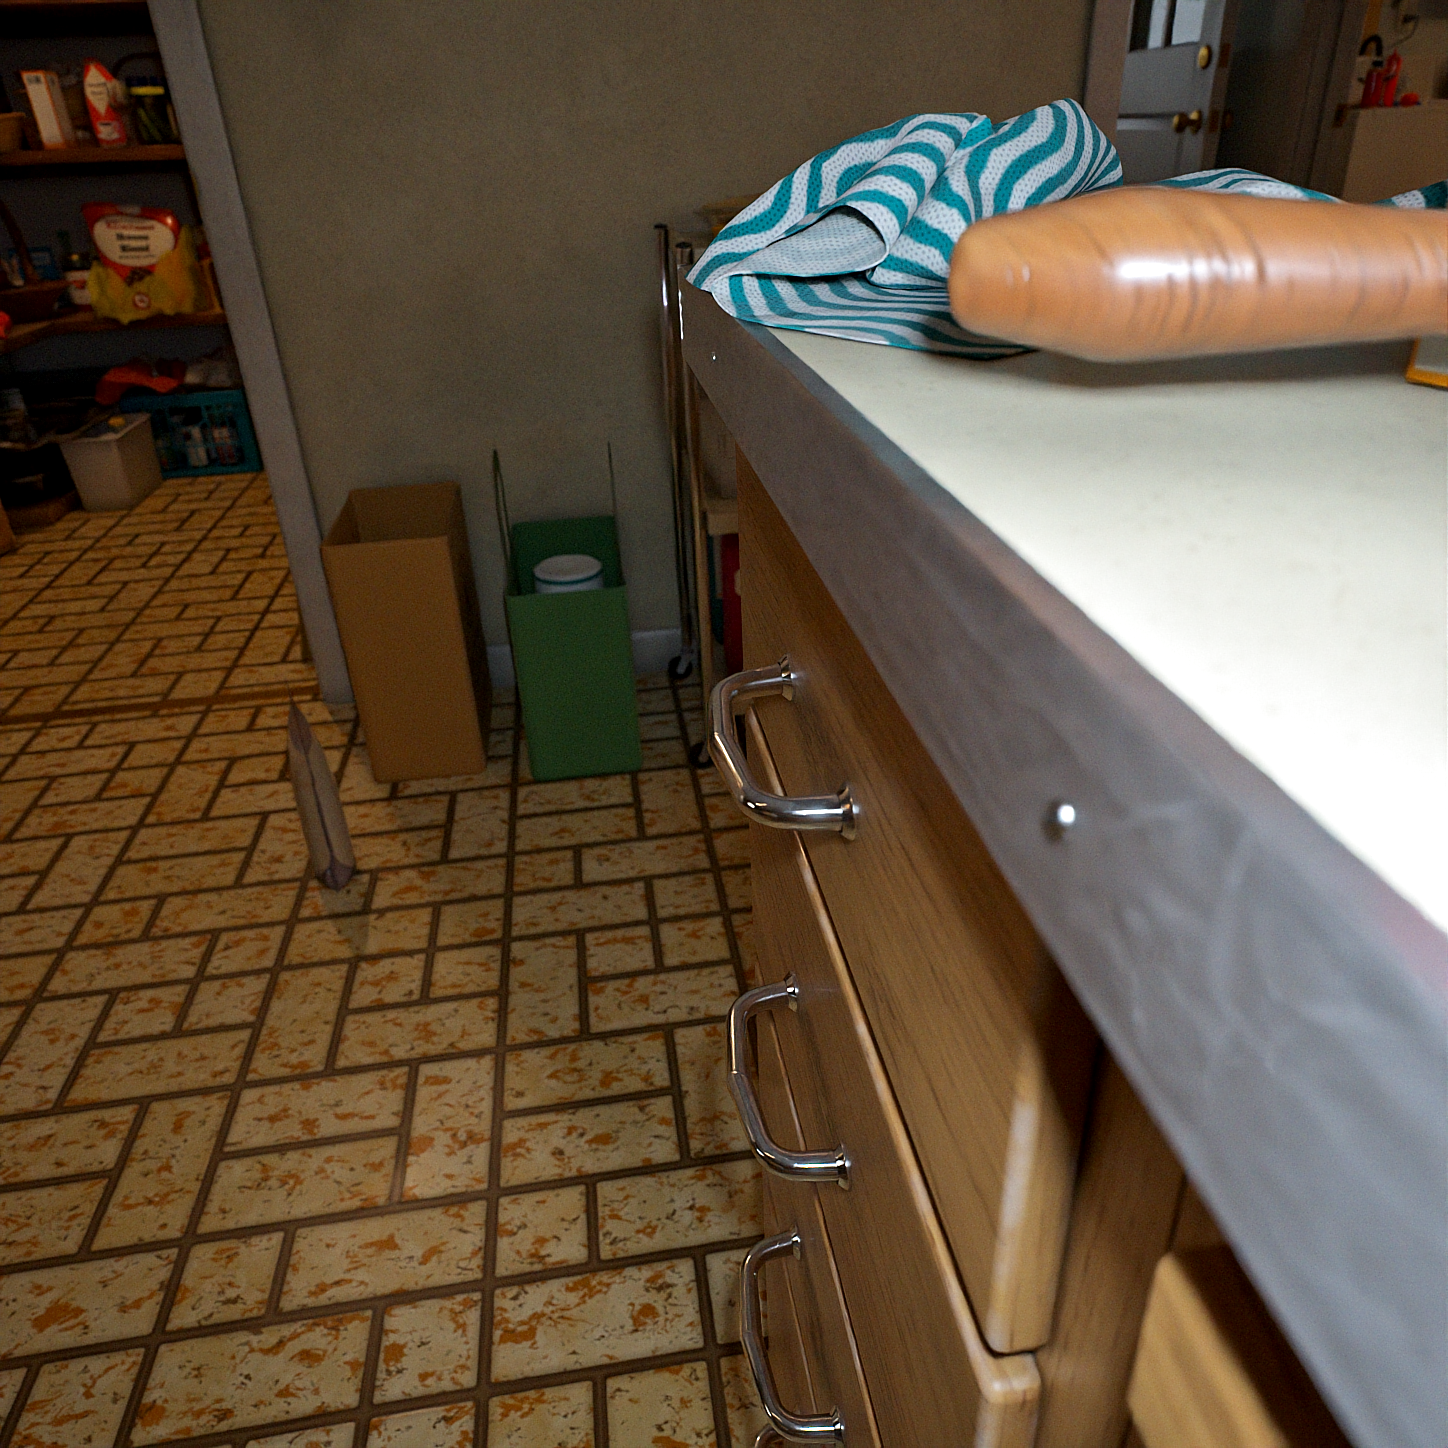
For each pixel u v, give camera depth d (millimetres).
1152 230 174
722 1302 1016
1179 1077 110
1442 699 113
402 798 1817
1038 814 140
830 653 344
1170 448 199
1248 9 3134
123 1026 1370
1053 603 137
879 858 308
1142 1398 152
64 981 1450
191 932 1529
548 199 1784
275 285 1785
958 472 192
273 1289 1047
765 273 344
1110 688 117
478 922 1521
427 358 1871
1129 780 113
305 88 1666
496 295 1840
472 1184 1141
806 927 448
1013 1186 226
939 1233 297
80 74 3223
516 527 2006
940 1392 303
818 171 390
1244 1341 132
